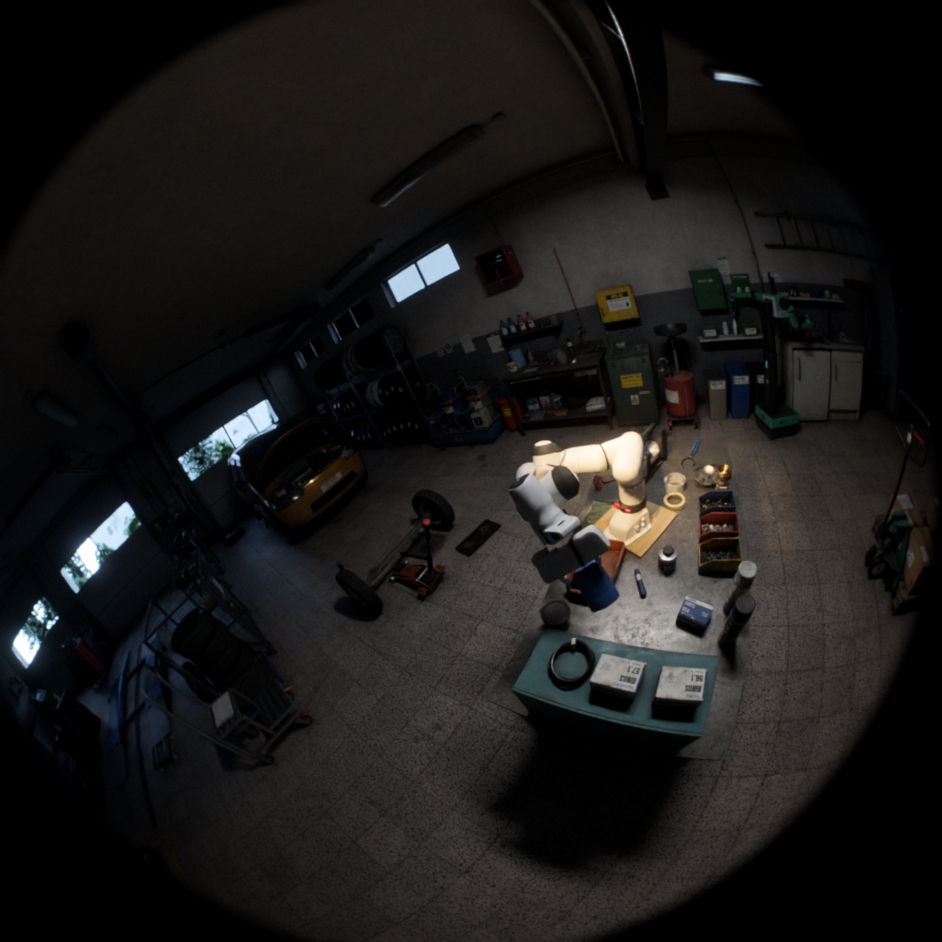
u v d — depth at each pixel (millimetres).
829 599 634
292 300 4043
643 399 3021
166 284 1459
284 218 1727
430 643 2011
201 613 2122
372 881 463
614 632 814
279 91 426
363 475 4743
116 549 4223
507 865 508
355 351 5184
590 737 558
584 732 580
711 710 422
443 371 5205
